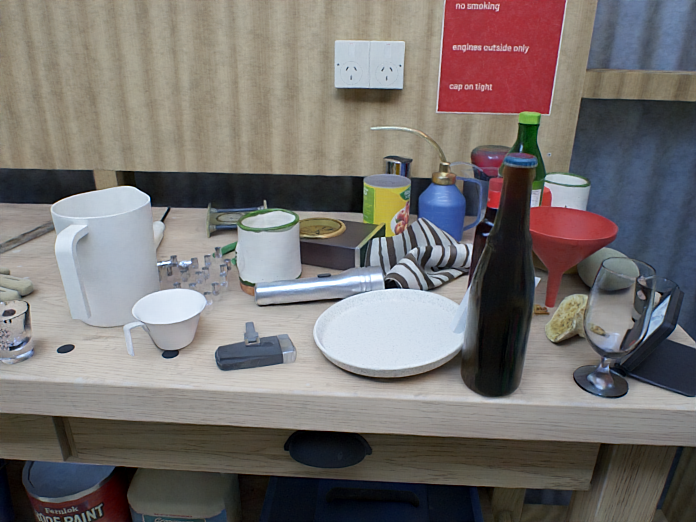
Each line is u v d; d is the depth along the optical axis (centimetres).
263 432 62.3
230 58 93.1
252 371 55.7
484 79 91.8
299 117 96.5
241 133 98.3
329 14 89.3
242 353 56.2
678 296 56.8
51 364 56.3
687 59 97.0
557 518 137.5
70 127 99.7
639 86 91.1
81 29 92.5
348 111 95.6
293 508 94.1
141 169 102.2
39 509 96.7
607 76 90.8
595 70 93.0
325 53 91.9
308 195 111.2
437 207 85.1
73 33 92.8
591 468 61.7
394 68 89.1
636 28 95.0
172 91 95.9
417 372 52.9
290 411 53.8
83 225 57.4
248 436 62.7
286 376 55.0
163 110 97.4
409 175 94.5
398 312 64.7
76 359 57.2
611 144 103.7
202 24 91.1
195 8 90.1
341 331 61.8
